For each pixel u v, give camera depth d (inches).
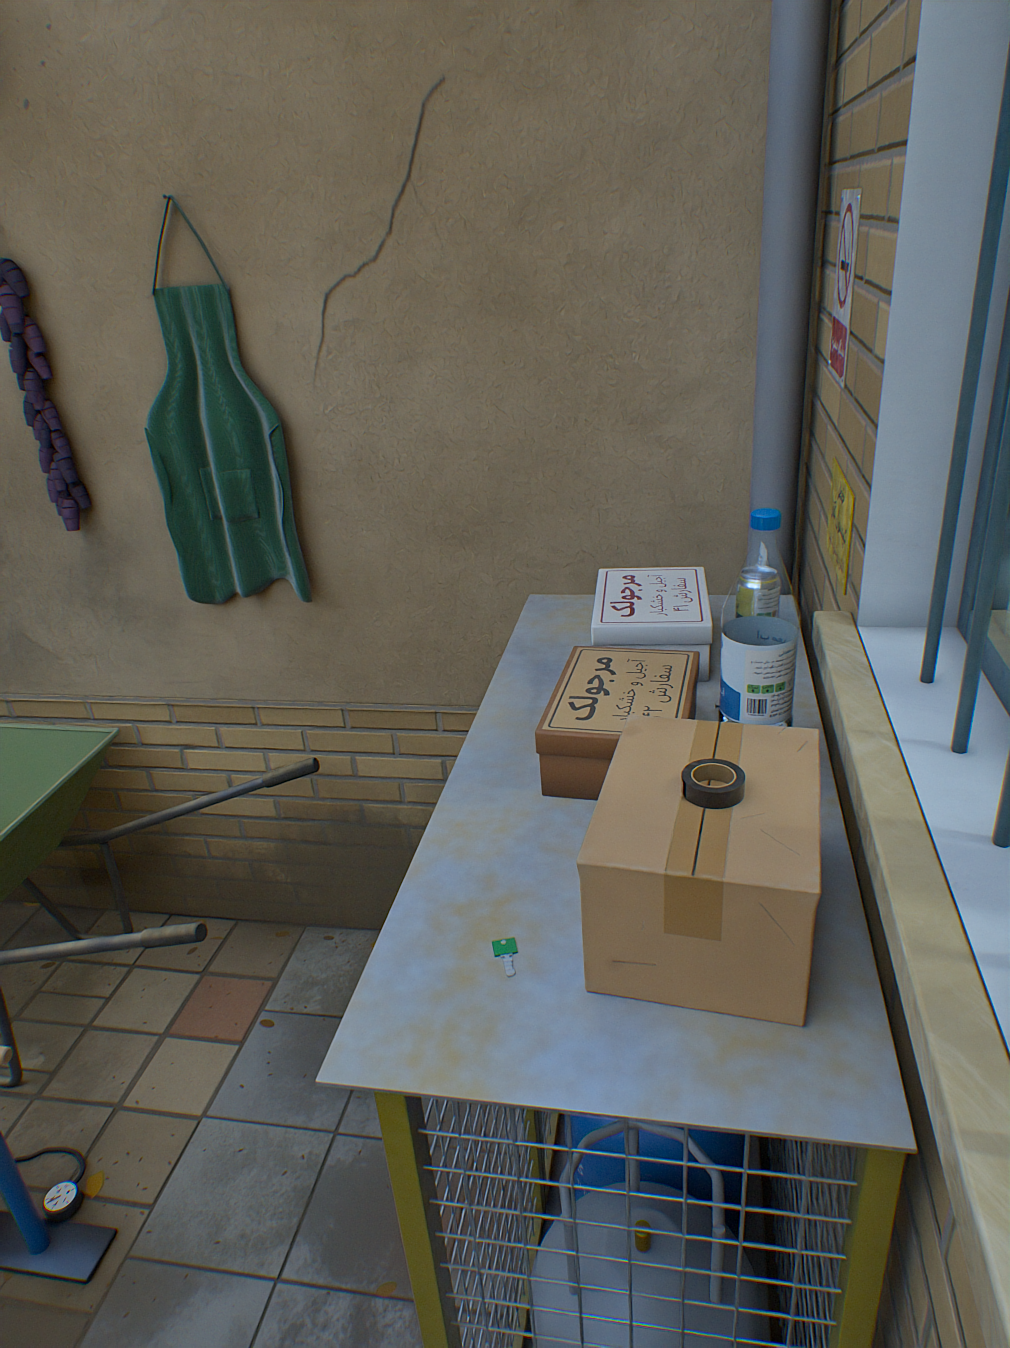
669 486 69.91
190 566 78.71
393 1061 31.30
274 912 97.95
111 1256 67.20
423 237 65.21
